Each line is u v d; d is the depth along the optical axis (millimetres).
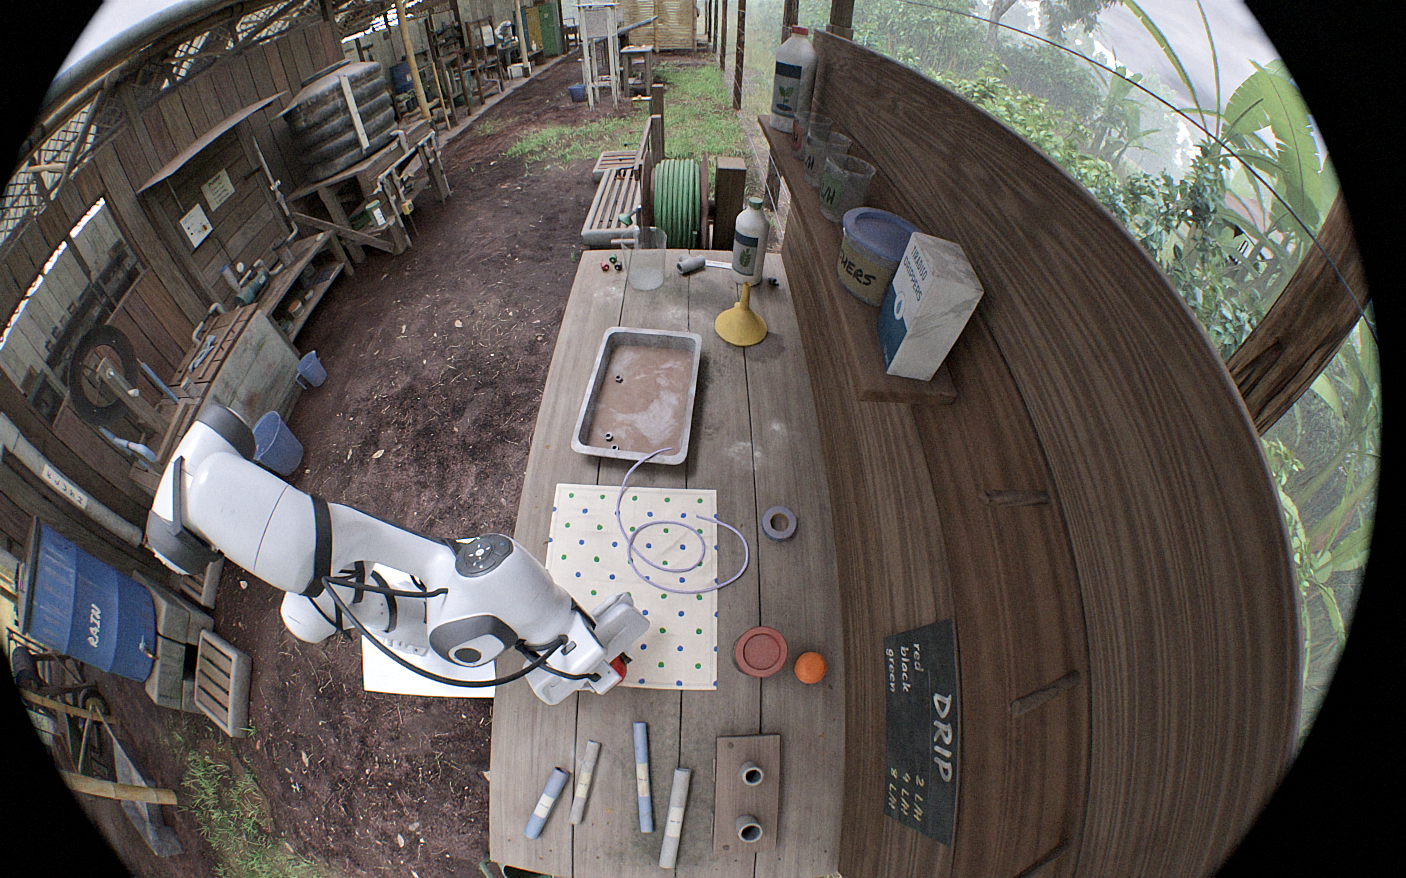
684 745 544
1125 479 155
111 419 674
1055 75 5465
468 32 4088
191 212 1138
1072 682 153
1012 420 281
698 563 710
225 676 921
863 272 401
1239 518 61
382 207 2307
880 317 397
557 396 912
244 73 1104
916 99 352
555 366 959
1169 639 91
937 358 344
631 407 890
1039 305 238
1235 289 1312
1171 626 93
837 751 521
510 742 534
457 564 415
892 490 513
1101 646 145
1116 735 101
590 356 973
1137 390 146
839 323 427
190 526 226
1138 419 146
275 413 1585
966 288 274
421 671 289
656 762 526
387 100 2068
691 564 713
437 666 755
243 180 1544
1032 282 243
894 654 434
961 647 310
